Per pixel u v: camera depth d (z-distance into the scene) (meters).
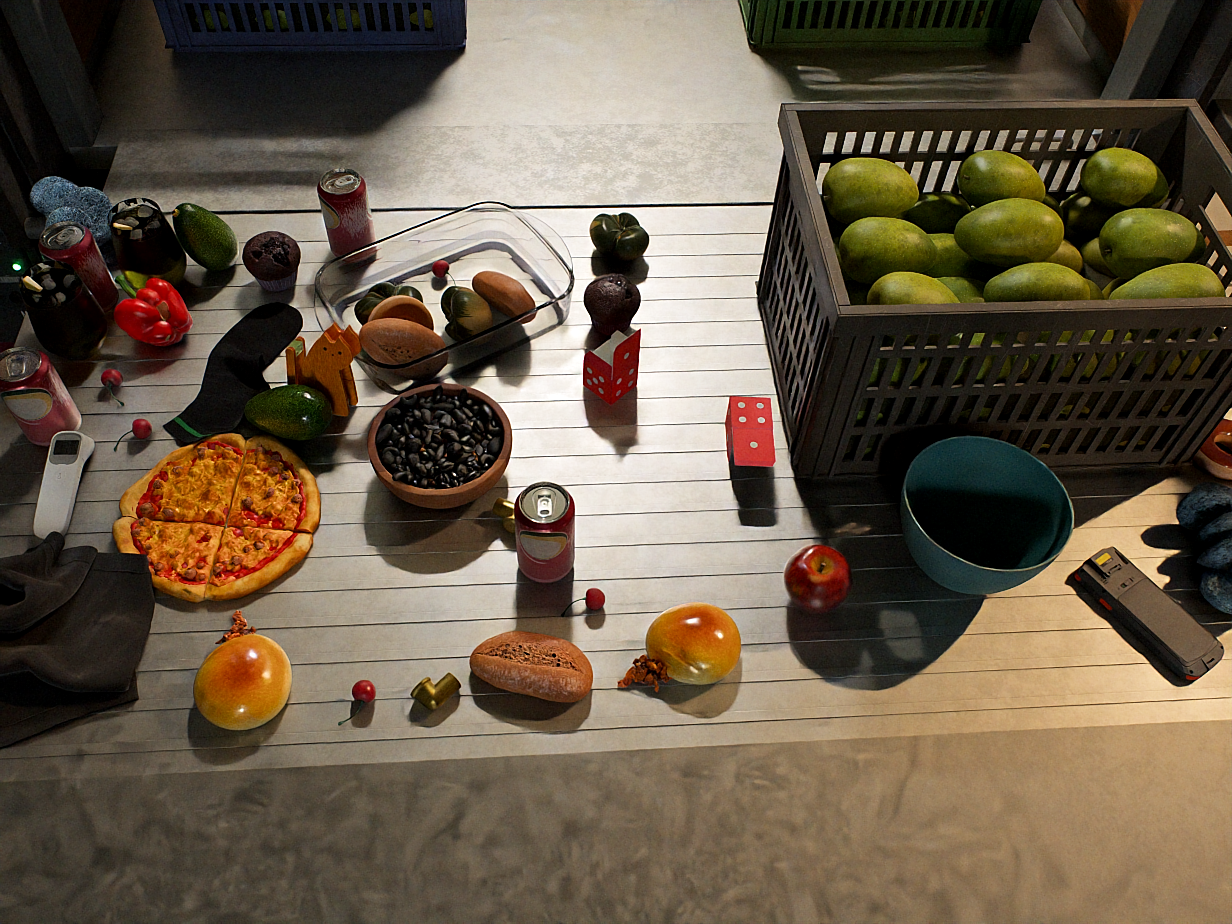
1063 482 1.341
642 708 1.139
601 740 1.116
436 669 1.158
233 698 1.084
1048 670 1.183
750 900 1.046
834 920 1.041
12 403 1.244
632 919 1.034
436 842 1.059
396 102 1.768
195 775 1.080
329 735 1.108
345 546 1.248
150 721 1.112
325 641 1.174
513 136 1.716
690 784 1.097
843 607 1.222
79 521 1.256
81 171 1.708
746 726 1.131
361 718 1.122
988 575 1.122
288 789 1.077
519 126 1.732
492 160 1.677
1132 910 1.058
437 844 1.058
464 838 1.062
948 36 1.903
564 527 1.141
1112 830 1.094
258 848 1.049
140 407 1.360
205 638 1.171
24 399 1.239
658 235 1.592
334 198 1.440
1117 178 1.294
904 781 1.108
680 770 1.103
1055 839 1.087
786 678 1.165
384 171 1.652
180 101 1.749
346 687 1.142
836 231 1.337
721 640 1.139
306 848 1.051
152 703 1.122
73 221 1.385
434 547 1.250
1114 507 1.320
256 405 1.307
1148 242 1.223
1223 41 1.561
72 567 1.188
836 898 1.051
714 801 1.090
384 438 1.262
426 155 1.679
